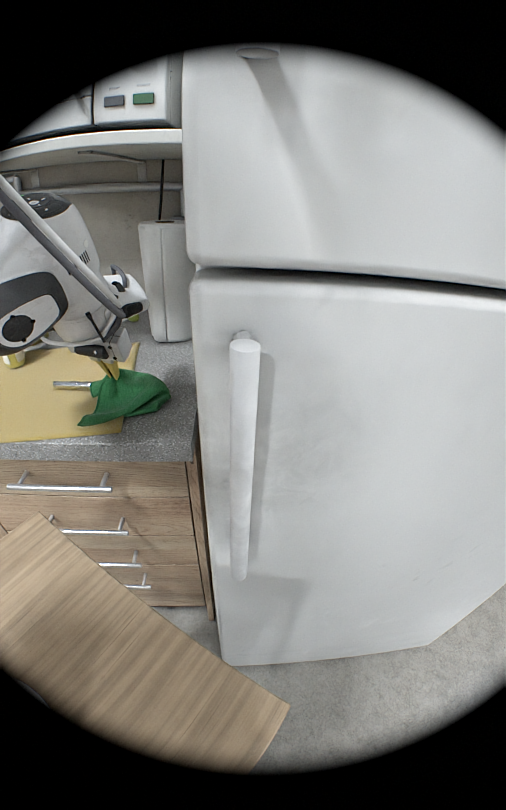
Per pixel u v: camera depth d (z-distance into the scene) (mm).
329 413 330
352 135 189
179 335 785
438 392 323
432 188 210
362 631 792
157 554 774
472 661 970
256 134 186
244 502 313
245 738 250
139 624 328
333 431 346
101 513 662
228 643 771
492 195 212
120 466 579
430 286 277
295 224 222
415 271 248
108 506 648
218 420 325
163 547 756
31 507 640
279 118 181
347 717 850
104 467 578
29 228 197
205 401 311
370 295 259
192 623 1067
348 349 286
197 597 944
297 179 204
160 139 408
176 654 308
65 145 395
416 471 398
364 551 513
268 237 226
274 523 444
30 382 614
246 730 256
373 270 247
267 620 679
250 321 264
